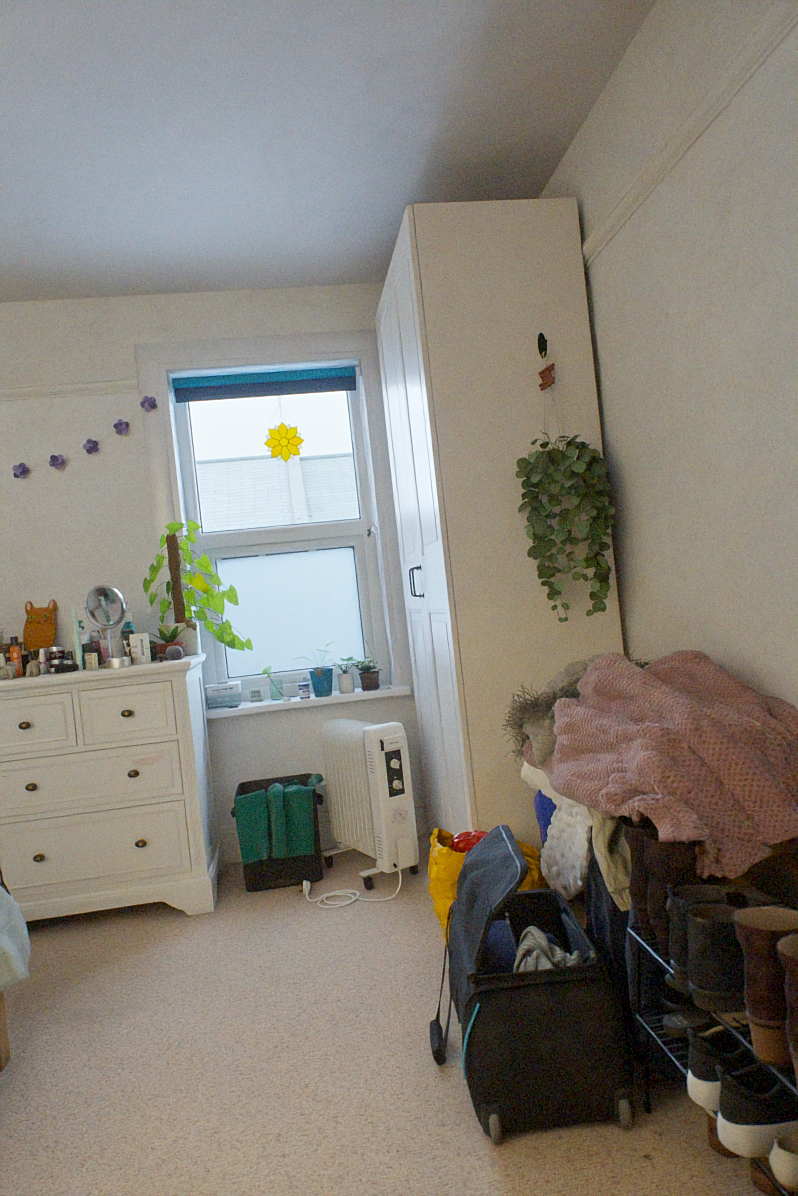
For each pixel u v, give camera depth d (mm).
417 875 3147
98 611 3130
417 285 2524
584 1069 1582
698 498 2091
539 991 1677
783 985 1124
